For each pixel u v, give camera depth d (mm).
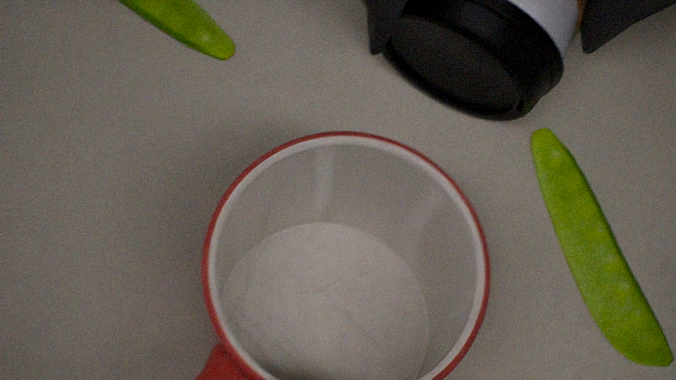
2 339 578
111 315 584
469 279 512
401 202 543
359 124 608
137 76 605
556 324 596
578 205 602
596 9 575
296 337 580
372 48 566
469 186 606
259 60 610
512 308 596
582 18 587
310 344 580
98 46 606
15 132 596
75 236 589
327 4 617
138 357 581
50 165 594
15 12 606
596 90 618
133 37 608
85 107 600
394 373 580
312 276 586
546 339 595
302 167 522
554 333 595
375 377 579
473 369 590
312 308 583
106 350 581
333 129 606
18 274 584
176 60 607
